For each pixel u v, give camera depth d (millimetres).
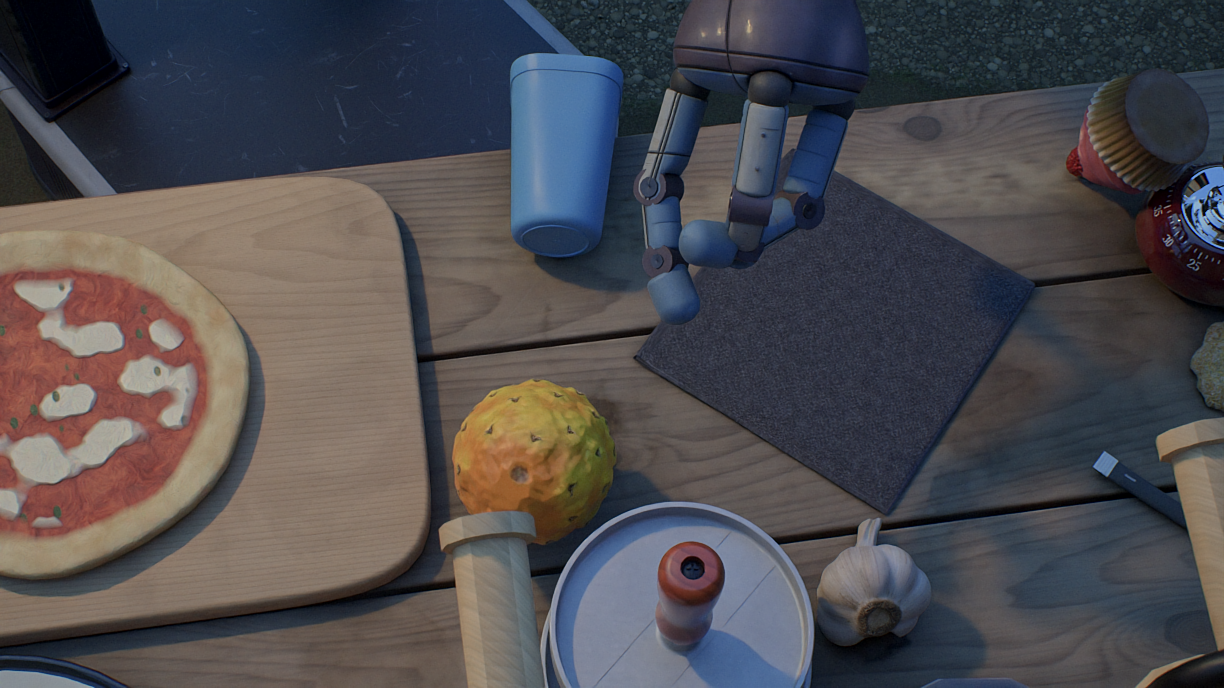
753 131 767
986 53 2169
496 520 332
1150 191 1014
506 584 330
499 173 1041
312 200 1010
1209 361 982
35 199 2055
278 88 1824
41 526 910
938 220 1030
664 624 820
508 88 1828
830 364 983
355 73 1834
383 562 913
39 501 916
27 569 894
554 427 855
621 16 2186
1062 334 998
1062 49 2173
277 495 929
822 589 889
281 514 924
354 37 1855
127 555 912
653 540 874
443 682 902
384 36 1856
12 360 954
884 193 1038
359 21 1864
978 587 930
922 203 1036
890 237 1020
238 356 950
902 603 883
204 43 1848
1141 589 930
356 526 922
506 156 1046
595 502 876
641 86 2139
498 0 1879
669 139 823
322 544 917
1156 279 1015
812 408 970
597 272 1011
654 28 2179
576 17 2184
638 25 2180
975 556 937
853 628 886
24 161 2078
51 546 904
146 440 933
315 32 1857
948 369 982
